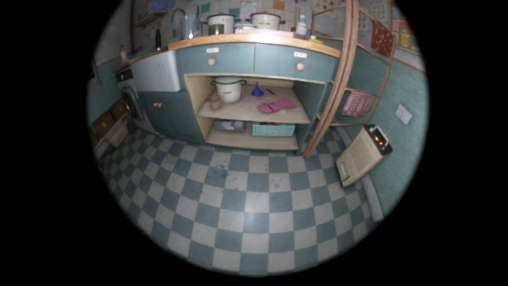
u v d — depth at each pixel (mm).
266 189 650
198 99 728
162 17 684
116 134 531
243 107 808
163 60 448
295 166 817
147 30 722
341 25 730
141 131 887
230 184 665
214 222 387
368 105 537
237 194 603
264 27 596
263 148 856
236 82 775
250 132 992
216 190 605
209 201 519
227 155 888
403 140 241
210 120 969
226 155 886
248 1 704
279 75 514
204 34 879
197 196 528
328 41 862
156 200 360
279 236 326
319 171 750
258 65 493
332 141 1037
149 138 846
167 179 560
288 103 860
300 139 845
